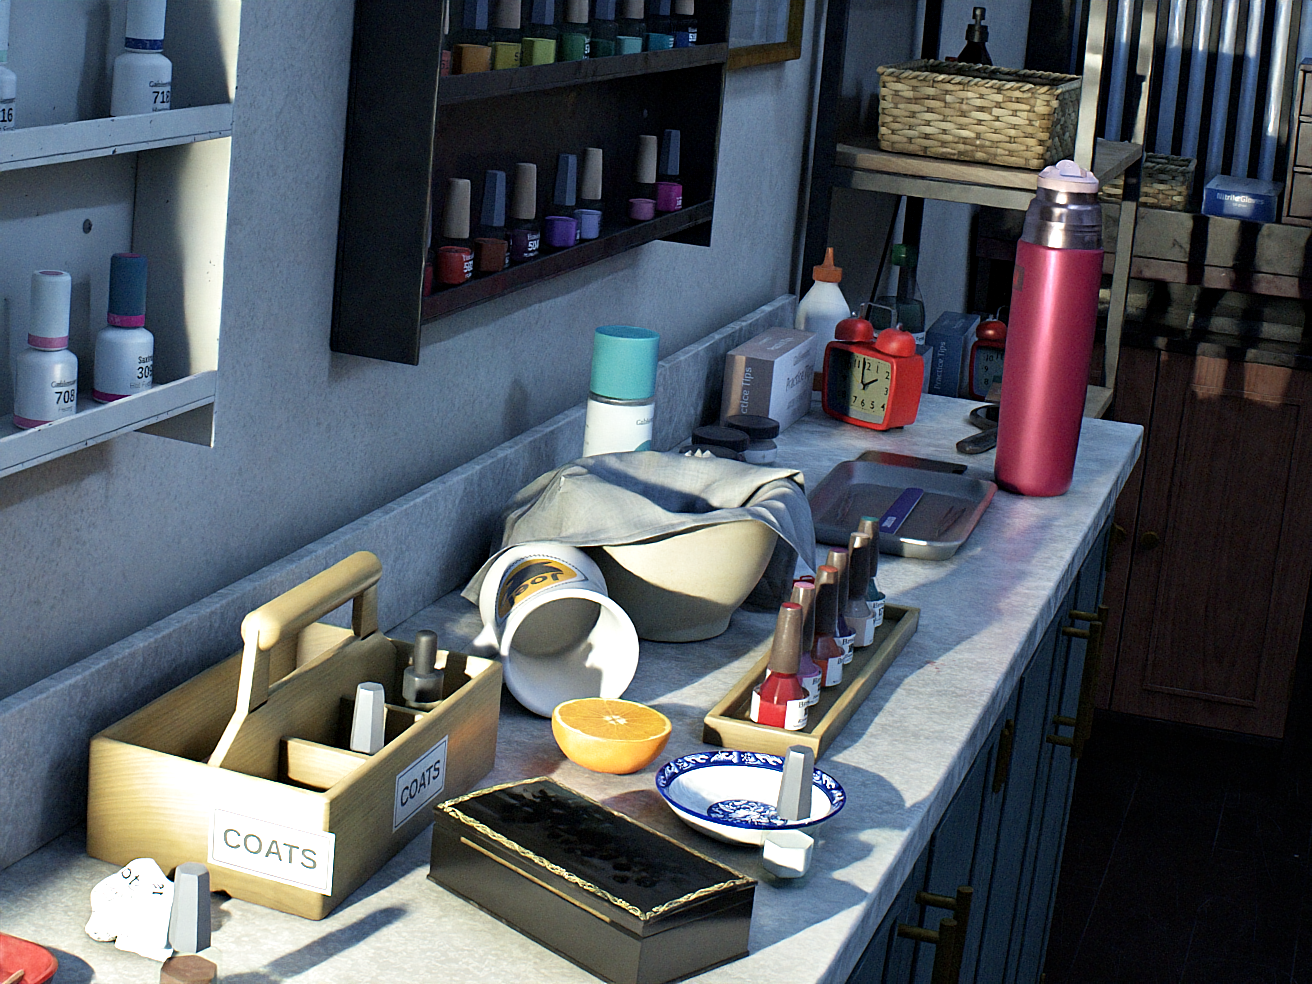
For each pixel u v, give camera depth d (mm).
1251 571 3550
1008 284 3894
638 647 1386
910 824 1254
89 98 1142
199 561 1320
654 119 2014
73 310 1150
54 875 1097
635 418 1710
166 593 1286
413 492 1565
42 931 1034
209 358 1184
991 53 3669
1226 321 3635
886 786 1310
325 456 1468
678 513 1500
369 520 1487
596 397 1716
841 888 1161
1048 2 3985
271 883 1083
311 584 1188
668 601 1526
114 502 1221
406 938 1067
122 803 1111
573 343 1899
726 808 1247
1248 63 3937
